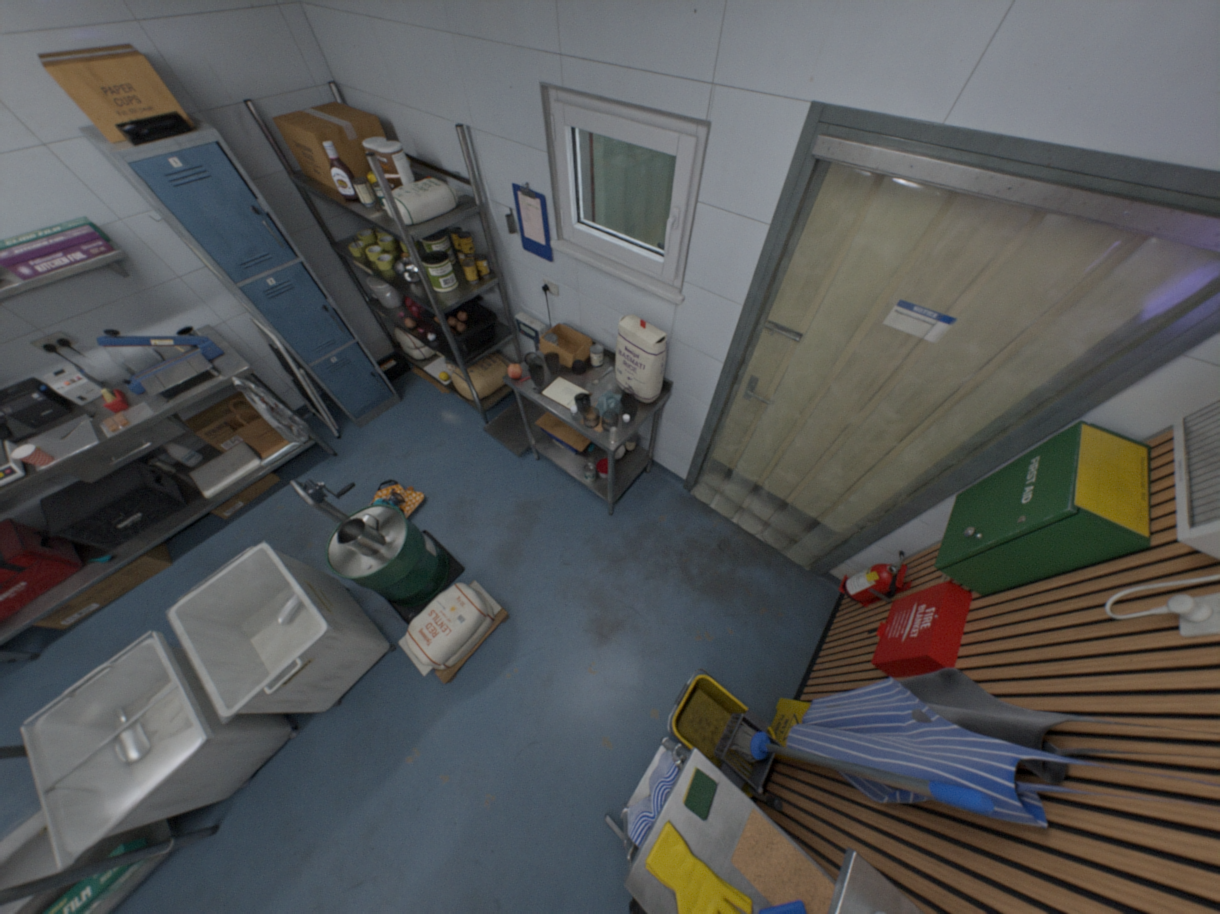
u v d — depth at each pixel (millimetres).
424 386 3258
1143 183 751
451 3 1442
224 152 1766
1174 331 844
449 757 1840
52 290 1850
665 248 1477
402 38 1700
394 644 2122
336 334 2501
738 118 1102
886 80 880
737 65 1029
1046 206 824
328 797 1763
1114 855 592
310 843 1679
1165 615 719
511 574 2338
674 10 1039
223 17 1827
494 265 2292
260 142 2119
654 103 1216
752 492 2402
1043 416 1089
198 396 2014
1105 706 717
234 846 1677
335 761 1836
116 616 2218
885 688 1104
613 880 1609
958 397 1312
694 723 1884
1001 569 1077
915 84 857
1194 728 597
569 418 1941
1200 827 538
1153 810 584
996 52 767
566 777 1796
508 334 2694
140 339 1905
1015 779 781
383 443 2915
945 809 876
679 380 1987
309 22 2031
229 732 1493
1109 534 851
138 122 1540
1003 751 701
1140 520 850
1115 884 574
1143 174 745
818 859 1140
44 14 1516
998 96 798
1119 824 607
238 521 2552
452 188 1944
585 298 2042
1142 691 688
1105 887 581
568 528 2508
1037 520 936
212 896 1595
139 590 2301
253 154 2122
